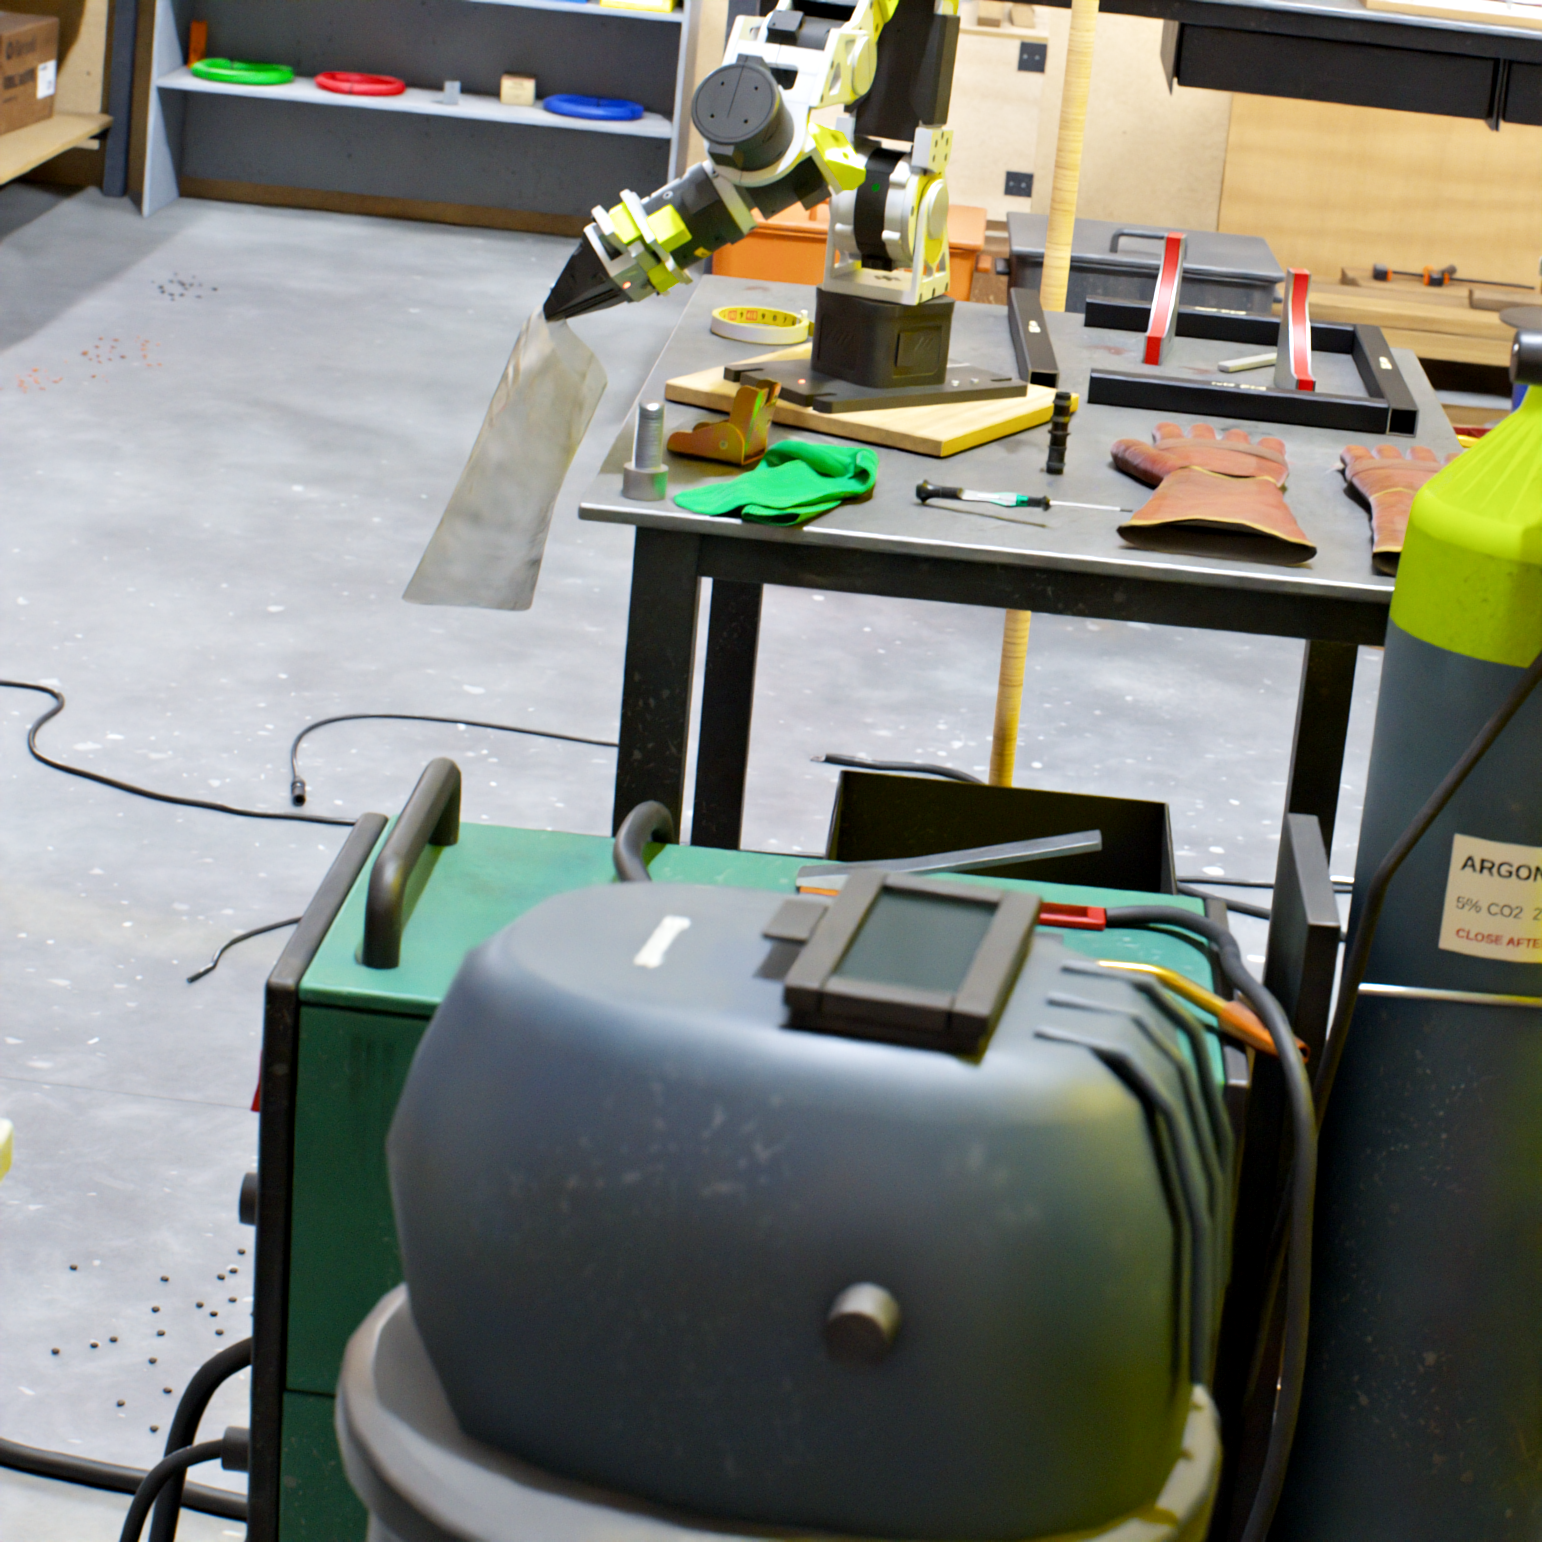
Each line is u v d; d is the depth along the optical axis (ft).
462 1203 4.210
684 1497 4.135
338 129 25.964
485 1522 4.059
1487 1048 6.907
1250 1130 7.462
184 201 25.908
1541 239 26.249
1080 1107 4.152
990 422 8.981
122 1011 11.417
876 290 9.056
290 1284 6.712
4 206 24.937
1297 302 10.037
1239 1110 6.687
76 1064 10.958
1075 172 11.167
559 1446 4.164
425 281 23.970
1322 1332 7.174
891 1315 4.036
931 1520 4.127
